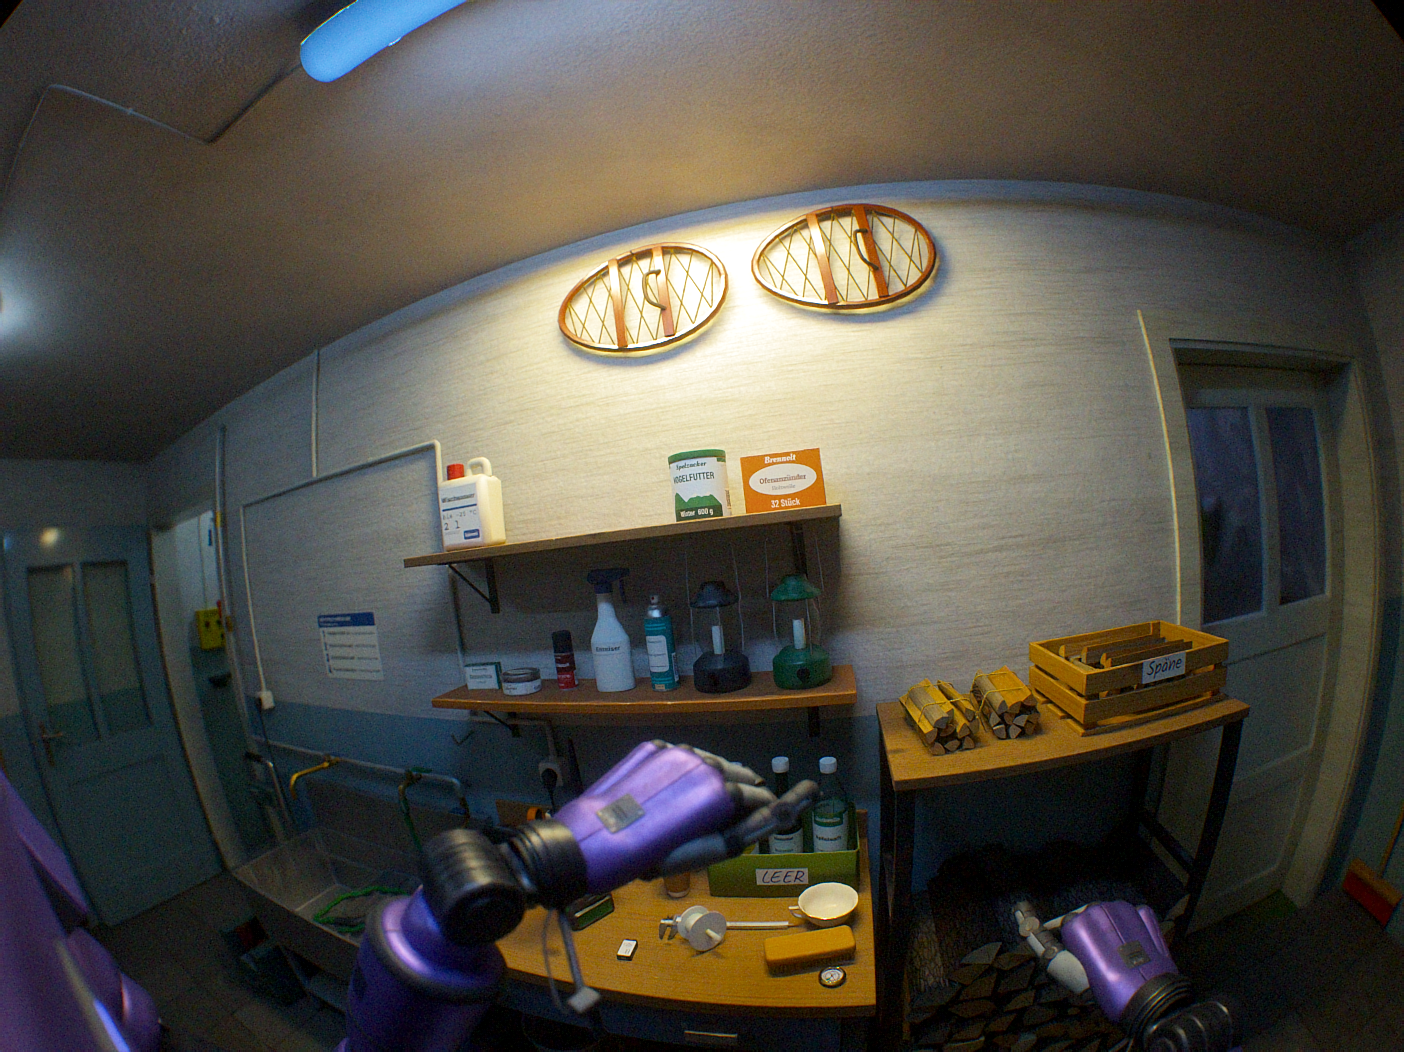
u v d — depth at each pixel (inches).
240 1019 36.00
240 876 43.93
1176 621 35.71
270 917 41.45
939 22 19.80
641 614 47.35
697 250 43.35
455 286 50.80
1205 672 25.06
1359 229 18.05
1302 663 35.19
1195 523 34.39
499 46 20.86
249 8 9.82
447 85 22.98
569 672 44.75
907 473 41.48
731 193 41.77
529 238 44.90
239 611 63.53
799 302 41.68
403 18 14.13
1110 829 37.51
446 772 54.03
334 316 49.58
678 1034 26.52
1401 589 24.03
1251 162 21.07
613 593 47.87
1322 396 32.14
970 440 40.06
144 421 55.34
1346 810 26.28
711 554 45.62
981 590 40.44
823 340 42.45
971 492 40.28
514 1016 47.66
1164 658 25.73
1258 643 37.23
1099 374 36.67
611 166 35.94
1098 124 25.83
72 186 11.58
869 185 40.39
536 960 29.78
